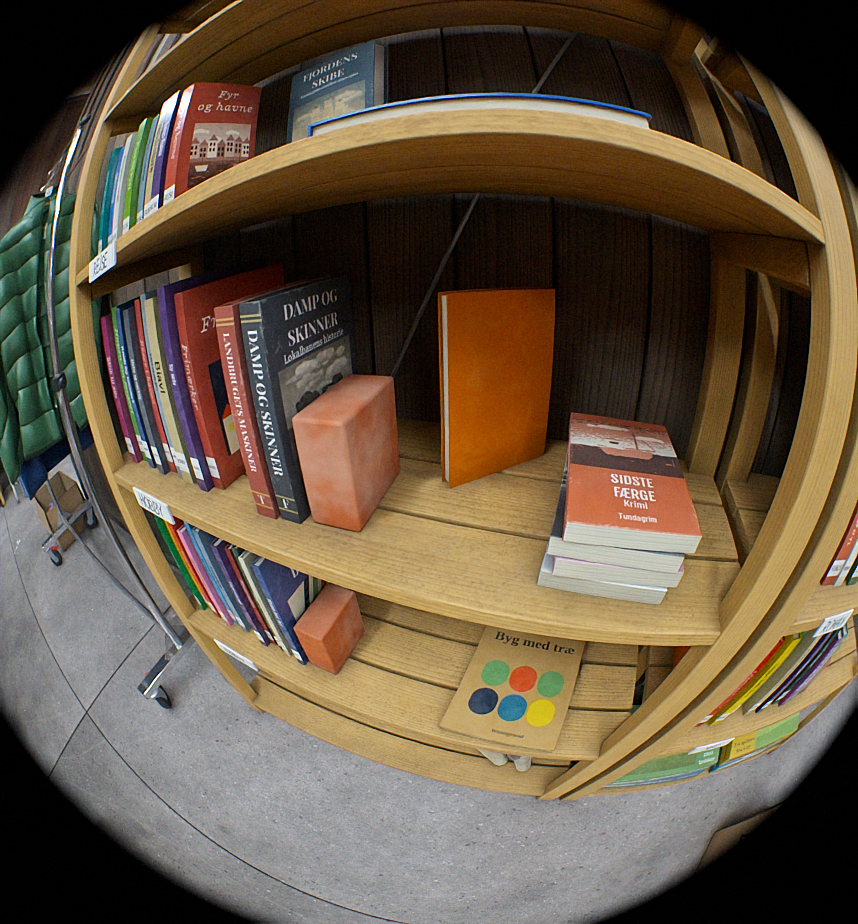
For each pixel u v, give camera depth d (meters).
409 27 0.246
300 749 0.765
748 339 0.335
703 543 0.316
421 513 0.394
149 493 0.422
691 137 0.248
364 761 0.753
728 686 0.240
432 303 0.508
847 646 0.219
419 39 0.286
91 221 0.290
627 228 0.370
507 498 0.407
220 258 0.580
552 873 0.326
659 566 0.251
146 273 0.452
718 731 0.327
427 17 0.212
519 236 0.427
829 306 0.092
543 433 0.460
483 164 0.220
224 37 0.135
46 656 0.649
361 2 0.148
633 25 0.098
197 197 0.203
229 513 0.393
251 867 0.291
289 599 0.530
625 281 0.404
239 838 0.399
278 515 0.388
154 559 0.557
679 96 0.207
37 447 0.546
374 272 0.513
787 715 0.234
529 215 0.409
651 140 0.109
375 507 0.395
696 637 0.229
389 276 0.509
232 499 0.415
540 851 0.427
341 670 0.574
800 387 0.335
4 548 1.062
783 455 0.391
